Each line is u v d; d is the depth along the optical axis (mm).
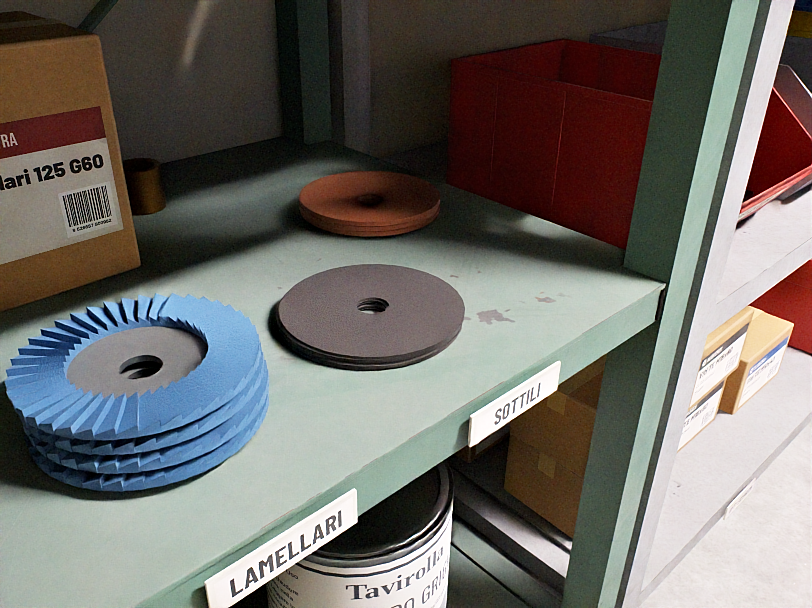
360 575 587
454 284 539
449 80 1035
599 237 751
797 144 776
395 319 475
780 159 793
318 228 624
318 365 445
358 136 888
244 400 367
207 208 660
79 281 524
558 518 903
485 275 553
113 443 334
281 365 444
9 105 449
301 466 367
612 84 910
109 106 493
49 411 336
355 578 588
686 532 910
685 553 913
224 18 768
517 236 616
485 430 430
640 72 878
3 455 371
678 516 933
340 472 364
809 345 1262
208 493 350
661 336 574
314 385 427
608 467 654
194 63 764
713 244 577
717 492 971
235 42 787
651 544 777
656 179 525
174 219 637
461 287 535
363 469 368
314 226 628
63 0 656
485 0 1025
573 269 564
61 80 465
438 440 411
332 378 433
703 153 501
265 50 815
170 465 342
